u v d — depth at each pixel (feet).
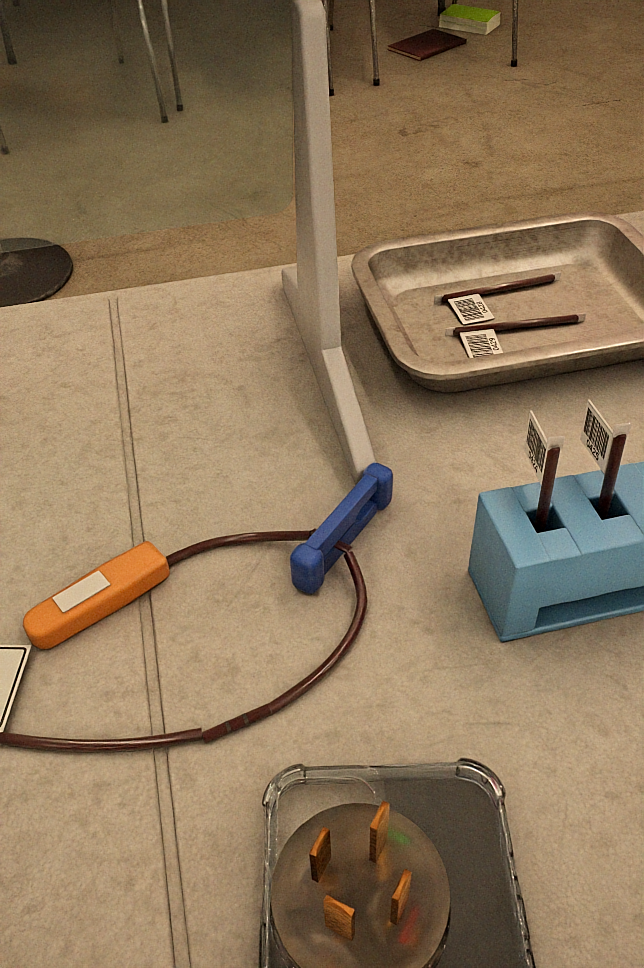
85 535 1.174
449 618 1.059
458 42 9.168
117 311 1.563
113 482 1.245
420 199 6.830
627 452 1.256
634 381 1.370
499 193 6.860
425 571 1.112
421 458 1.260
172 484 1.238
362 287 1.440
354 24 9.792
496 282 1.559
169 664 1.024
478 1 10.231
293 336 1.484
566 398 1.345
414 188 6.963
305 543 1.062
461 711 0.969
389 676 1.004
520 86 8.378
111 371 1.430
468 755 0.931
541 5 10.059
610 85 8.327
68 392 1.394
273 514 1.191
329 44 8.120
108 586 1.057
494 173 7.105
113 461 1.276
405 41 9.222
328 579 1.107
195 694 0.995
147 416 1.346
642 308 1.479
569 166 7.152
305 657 1.025
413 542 1.147
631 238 1.521
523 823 0.877
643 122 7.713
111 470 1.262
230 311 1.543
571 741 0.939
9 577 1.126
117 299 1.584
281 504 1.203
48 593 1.105
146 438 1.310
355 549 1.141
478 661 1.014
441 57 8.986
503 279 1.566
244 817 0.891
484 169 7.161
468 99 8.194
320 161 1.115
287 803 0.900
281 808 0.896
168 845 0.878
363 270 1.474
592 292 1.527
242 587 1.102
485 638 1.036
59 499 1.224
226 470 1.255
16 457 1.288
